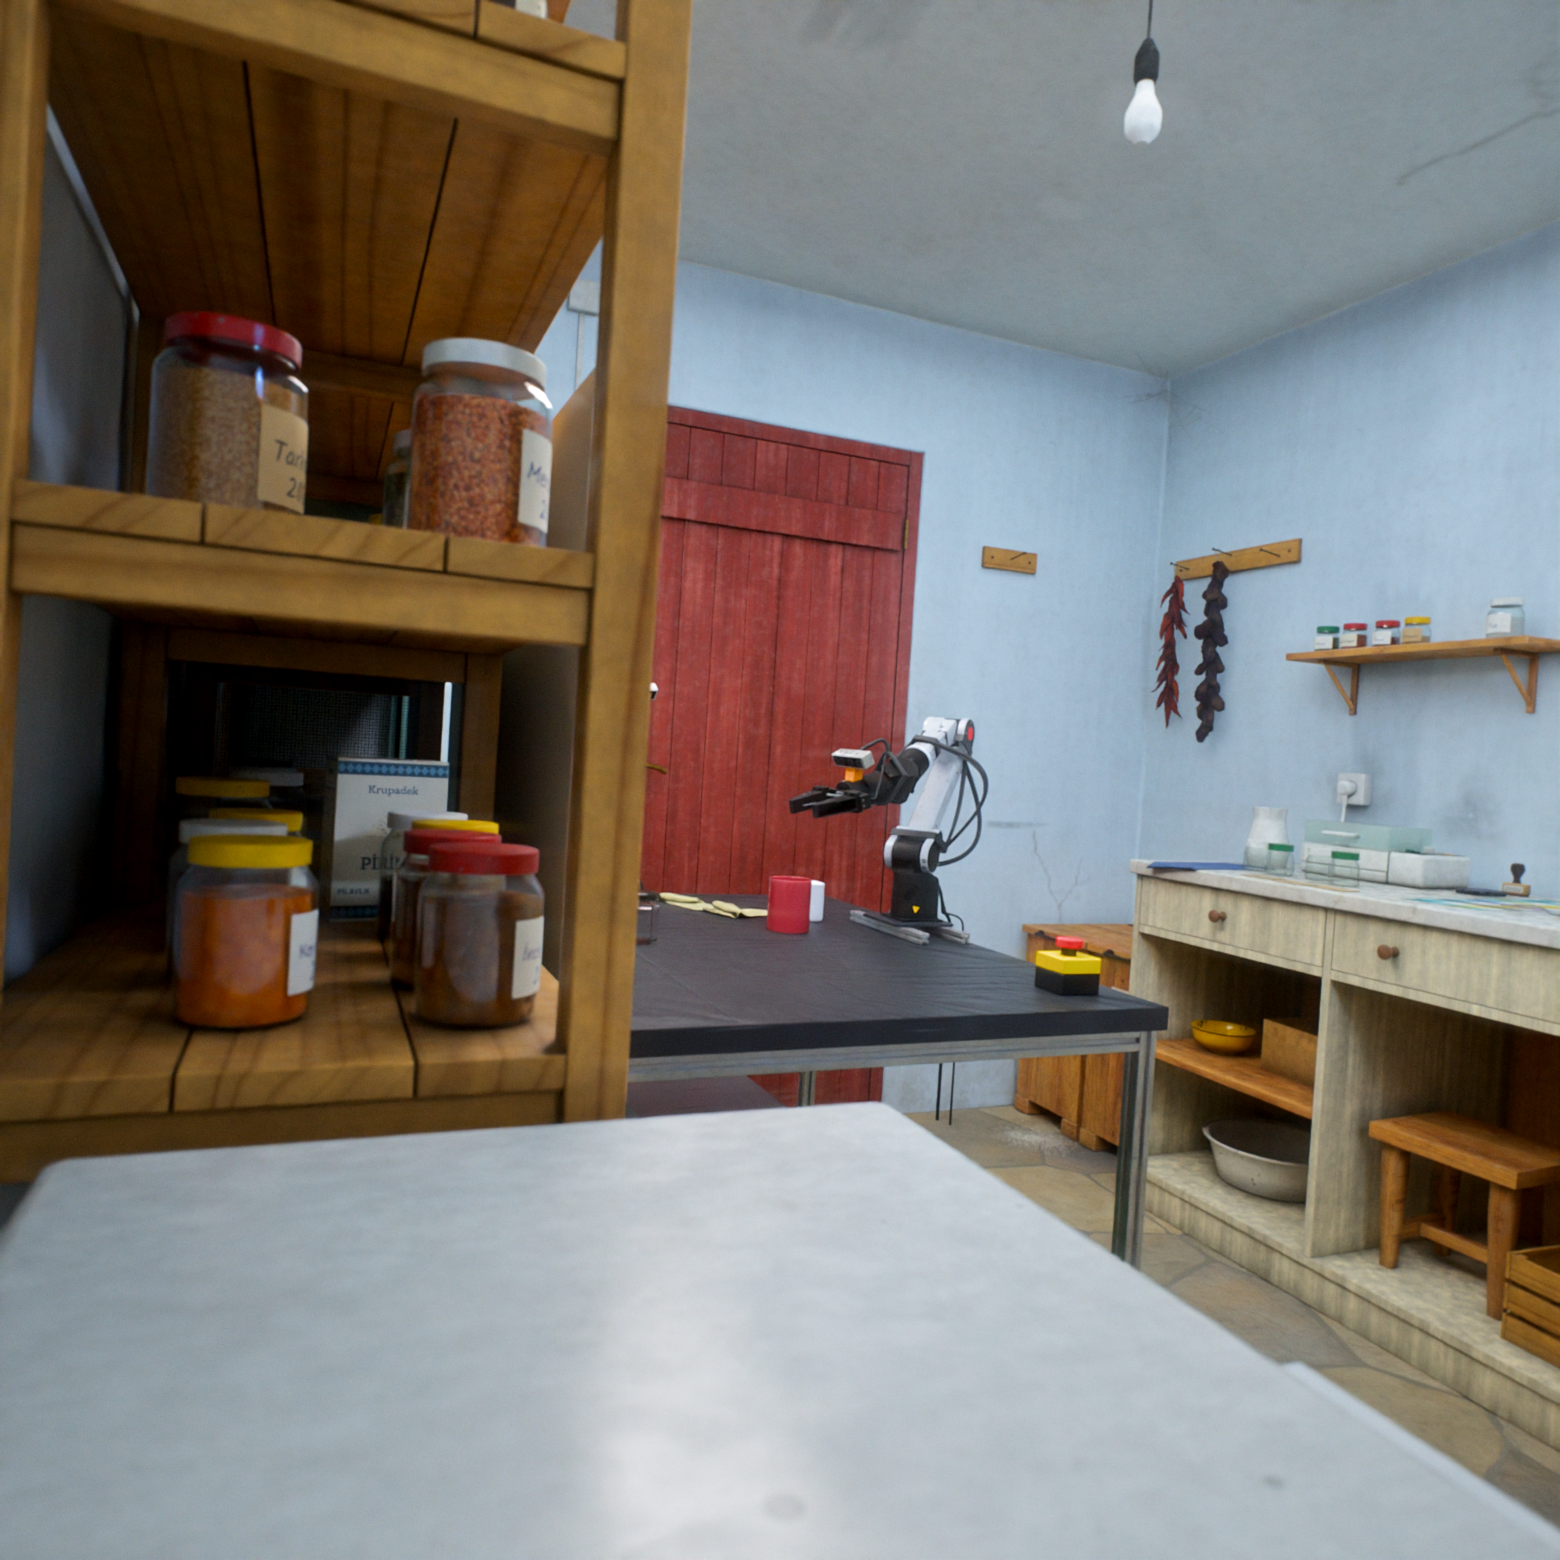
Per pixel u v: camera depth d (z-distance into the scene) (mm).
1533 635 2582
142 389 1235
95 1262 486
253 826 887
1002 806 3565
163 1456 362
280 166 882
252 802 1412
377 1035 768
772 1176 635
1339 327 3131
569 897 765
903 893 2118
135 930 1091
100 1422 377
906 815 3431
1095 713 3692
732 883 3216
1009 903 3590
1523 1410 1926
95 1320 440
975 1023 1459
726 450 3156
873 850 3390
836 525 3280
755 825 3237
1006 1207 611
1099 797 3713
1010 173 2526
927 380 3397
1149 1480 381
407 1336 443
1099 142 2380
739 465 3173
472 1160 631
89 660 1147
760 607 3215
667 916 2153
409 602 705
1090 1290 519
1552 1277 1965
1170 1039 2930
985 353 3473
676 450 3100
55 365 941
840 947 1922
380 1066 704
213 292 1150
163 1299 459
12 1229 516
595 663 744
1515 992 1970
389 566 700
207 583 660
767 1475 371
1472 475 2741
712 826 3185
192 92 785
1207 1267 2497
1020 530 3548
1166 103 2228
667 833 3134
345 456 1808
